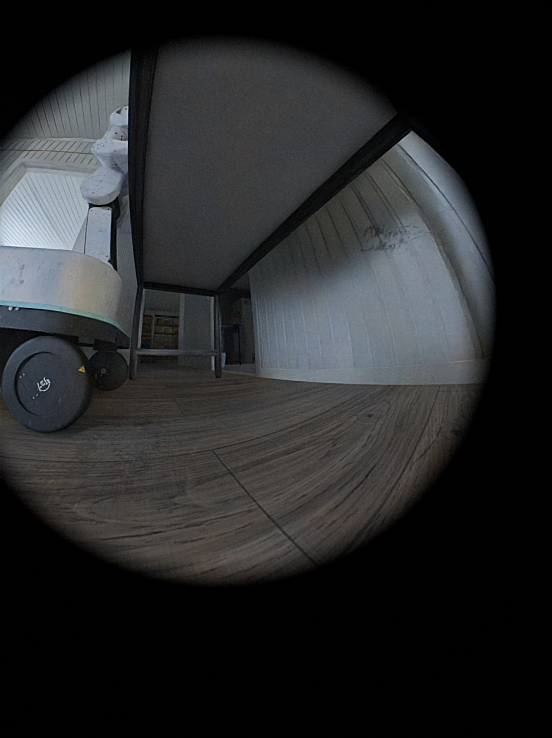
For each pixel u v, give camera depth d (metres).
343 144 0.342
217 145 0.388
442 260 0.336
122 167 0.529
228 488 0.141
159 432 0.288
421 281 0.399
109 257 0.503
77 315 0.281
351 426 0.246
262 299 1.312
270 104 0.277
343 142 0.337
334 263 0.754
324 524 0.081
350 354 0.636
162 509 0.108
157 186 0.512
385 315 0.519
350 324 0.653
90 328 0.301
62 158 1.148
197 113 0.301
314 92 0.235
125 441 0.235
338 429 0.248
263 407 0.456
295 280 1.000
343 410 0.335
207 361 2.367
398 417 0.225
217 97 0.267
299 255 0.976
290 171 0.459
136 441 0.241
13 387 0.192
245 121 0.322
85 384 0.249
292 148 0.383
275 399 0.536
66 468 0.135
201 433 0.294
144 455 0.201
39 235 2.350
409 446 0.140
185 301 4.357
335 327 0.724
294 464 0.174
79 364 0.253
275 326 1.148
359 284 0.624
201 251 0.920
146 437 0.261
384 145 0.291
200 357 2.697
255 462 0.190
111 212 0.548
